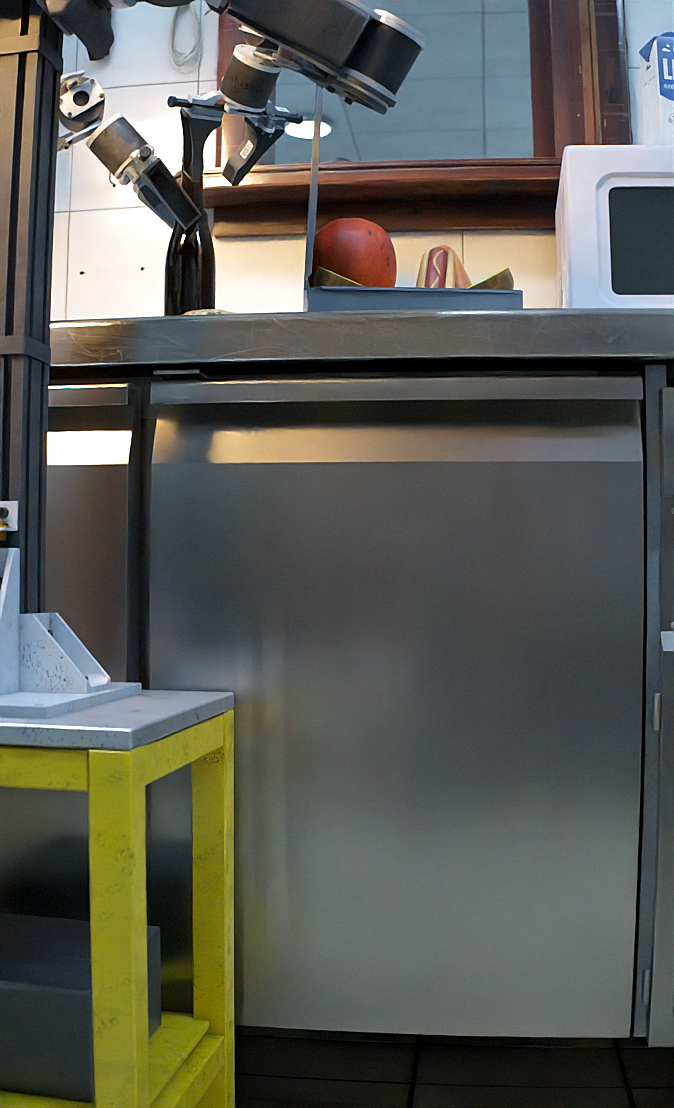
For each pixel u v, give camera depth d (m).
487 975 1.197
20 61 1.089
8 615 1.044
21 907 1.266
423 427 1.233
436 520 1.215
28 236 1.076
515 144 5.553
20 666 1.066
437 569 1.214
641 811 1.216
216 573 1.244
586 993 1.183
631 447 1.196
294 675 1.231
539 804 1.195
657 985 1.174
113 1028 0.895
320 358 1.217
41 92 1.097
